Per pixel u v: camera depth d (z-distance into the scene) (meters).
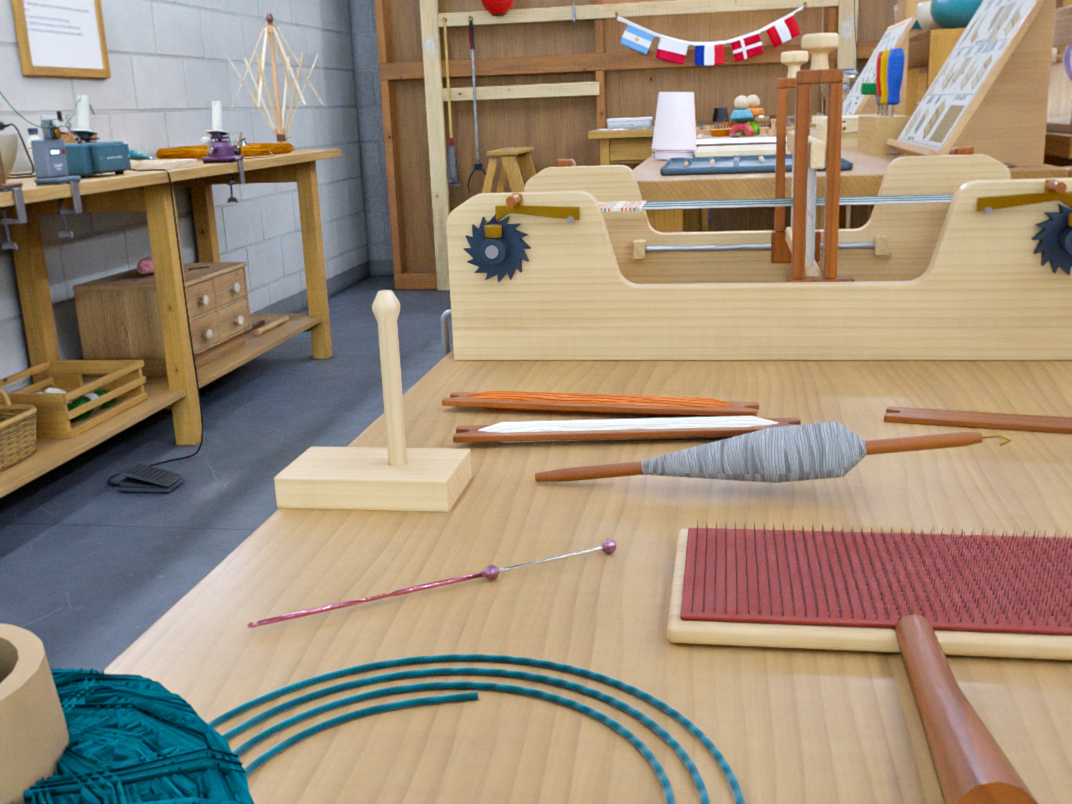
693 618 0.489
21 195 2.411
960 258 0.961
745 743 0.413
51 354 3.425
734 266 1.408
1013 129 1.643
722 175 1.712
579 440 0.790
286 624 0.525
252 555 0.609
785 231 1.373
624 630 0.506
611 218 1.418
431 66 5.834
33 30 3.437
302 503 0.678
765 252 1.397
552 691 0.455
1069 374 0.923
